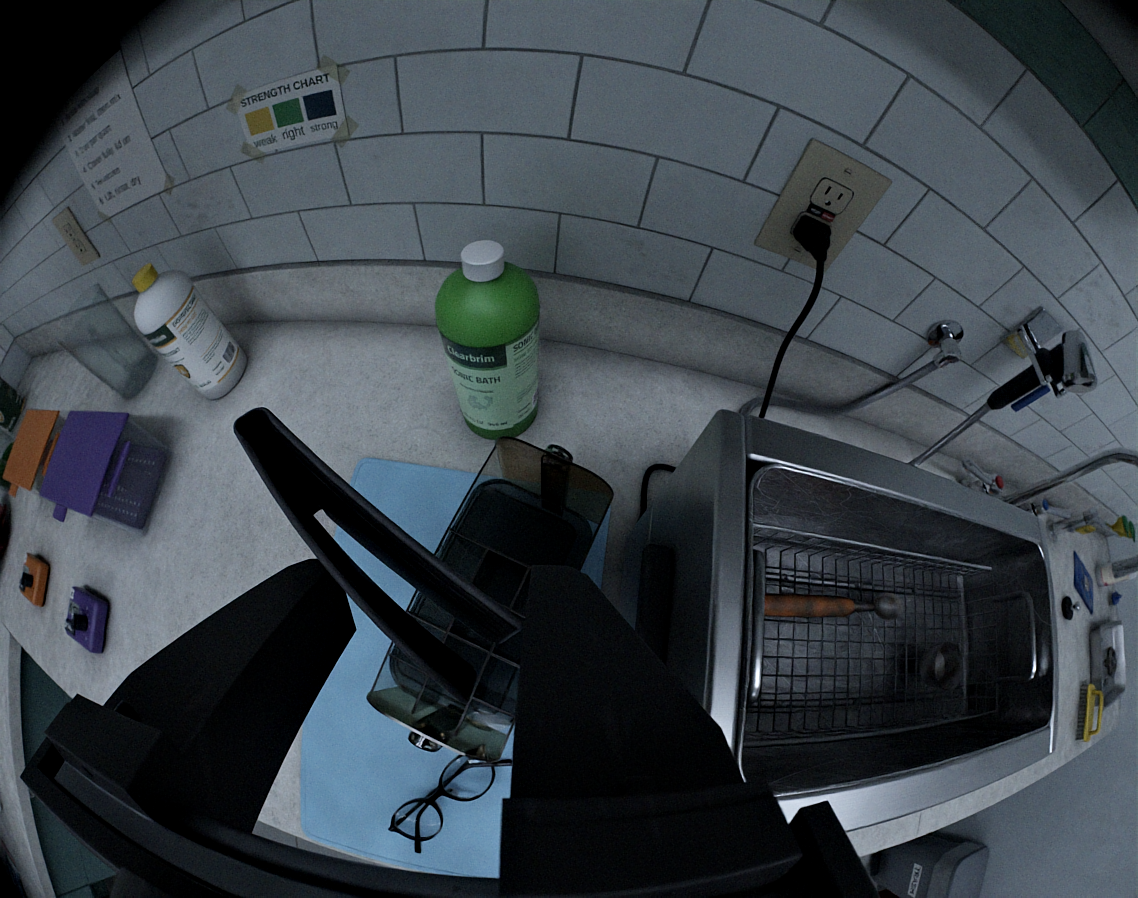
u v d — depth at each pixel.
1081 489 0.585
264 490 0.343
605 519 0.420
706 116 0.209
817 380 0.489
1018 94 0.097
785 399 0.514
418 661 0.082
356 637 0.331
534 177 0.270
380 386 0.408
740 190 0.271
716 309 0.416
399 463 0.387
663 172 0.264
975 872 0.811
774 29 0.129
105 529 0.253
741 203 0.284
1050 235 0.197
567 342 0.474
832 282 0.349
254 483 0.341
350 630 0.102
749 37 0.139
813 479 0.191
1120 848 0.396
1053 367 0.281
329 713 0.302
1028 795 0.835
